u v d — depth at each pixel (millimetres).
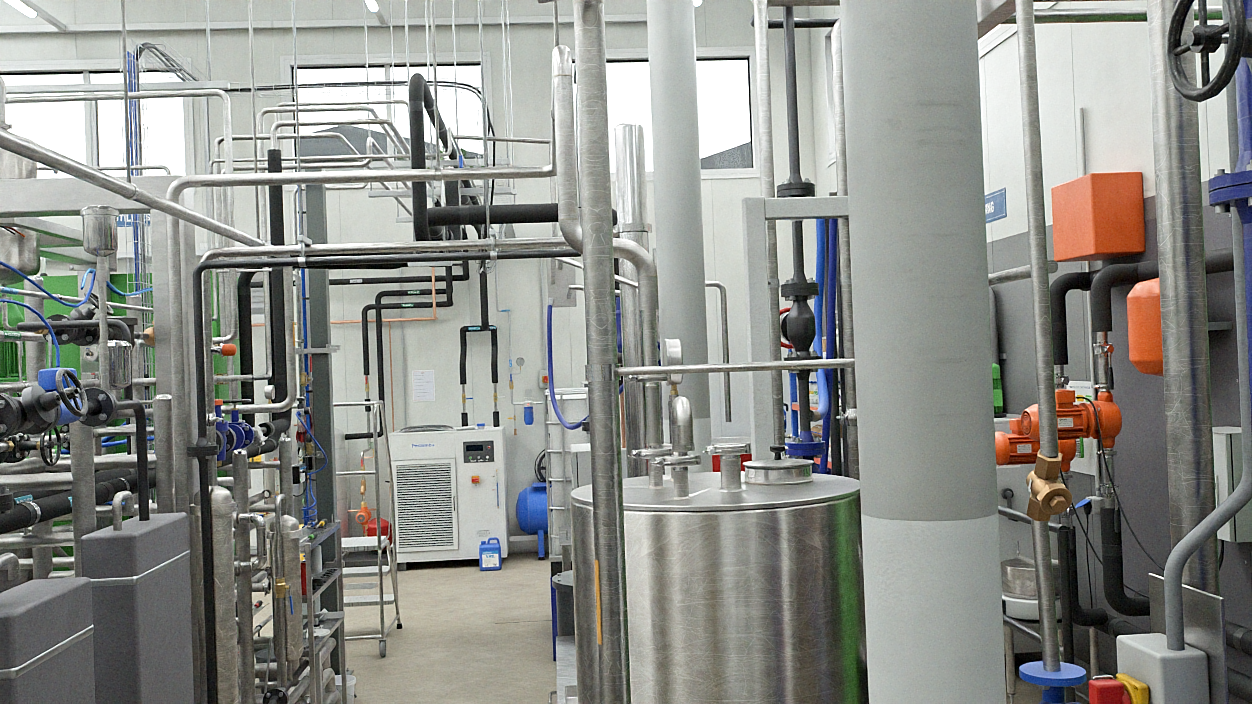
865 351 1325
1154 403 4926
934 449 1273
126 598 2965
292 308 5038
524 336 10698
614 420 1461
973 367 1285
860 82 1318
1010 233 6393
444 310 10650
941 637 1271
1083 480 5624
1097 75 5326
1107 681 1558
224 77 10542
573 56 10755
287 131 10563
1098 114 5331
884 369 1299
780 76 10901
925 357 1275
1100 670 5522
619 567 1458
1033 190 1926
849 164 1349
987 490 1293
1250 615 4299
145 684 3001
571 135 2304
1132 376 5104
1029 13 1937
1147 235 4930
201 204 10511
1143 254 4969
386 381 10604
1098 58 5310
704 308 3726
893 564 1296
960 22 1291
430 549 9863
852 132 1335
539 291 10713
